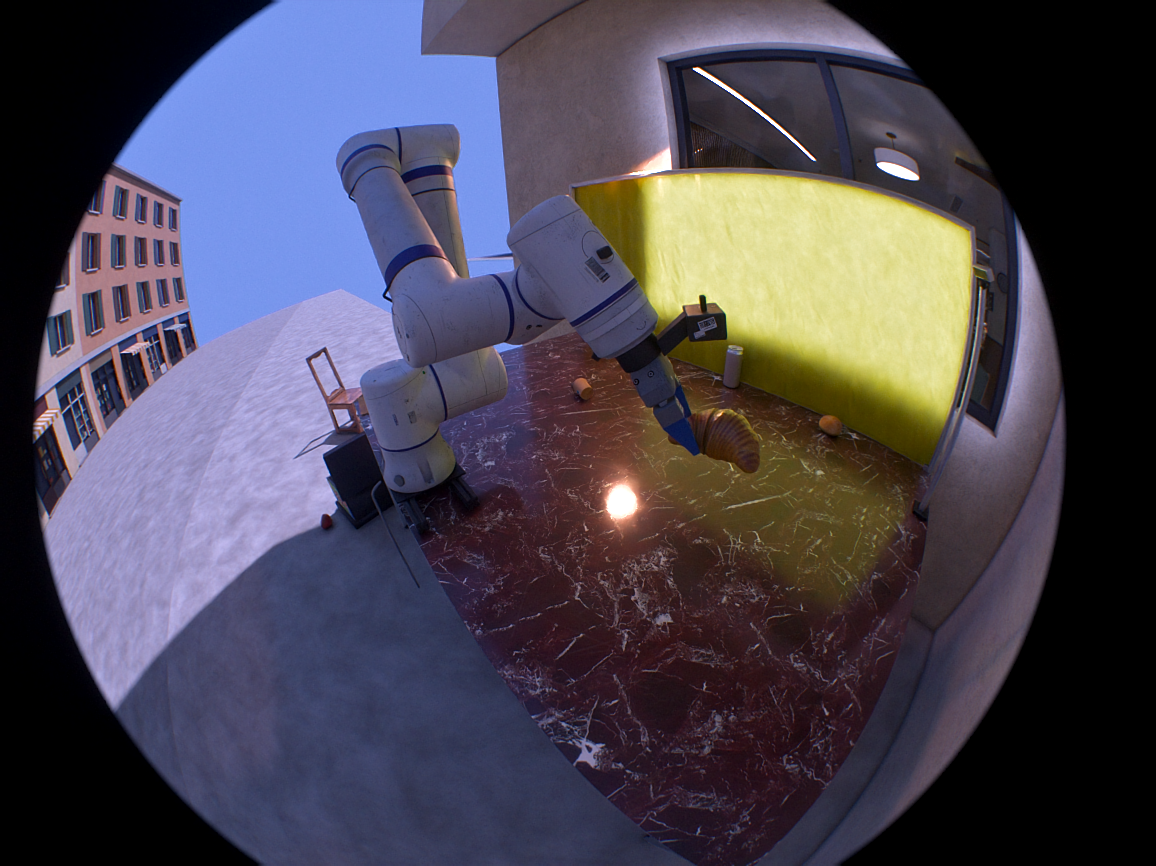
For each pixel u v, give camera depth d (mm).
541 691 455
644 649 501
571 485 876
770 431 1003
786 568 583
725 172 956
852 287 799
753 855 134
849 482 753
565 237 351
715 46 698
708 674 442
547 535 742
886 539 563
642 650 500
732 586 577
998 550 422
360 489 1729
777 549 628
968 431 601
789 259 952
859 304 798
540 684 466
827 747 257
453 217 693
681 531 713
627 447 996
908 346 686
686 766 318
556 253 359
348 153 489
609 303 377
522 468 951
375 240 447
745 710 372
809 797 190
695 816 239
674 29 747
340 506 1909
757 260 1059
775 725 332
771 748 300
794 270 958
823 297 907
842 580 520
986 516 519
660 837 221
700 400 1207
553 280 381
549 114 1690
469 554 708
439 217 668
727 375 1263
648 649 500
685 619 537
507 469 952
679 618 541
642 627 537
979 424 553
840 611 464
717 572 610
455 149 628
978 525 561
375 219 447
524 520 785
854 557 556
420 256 417
